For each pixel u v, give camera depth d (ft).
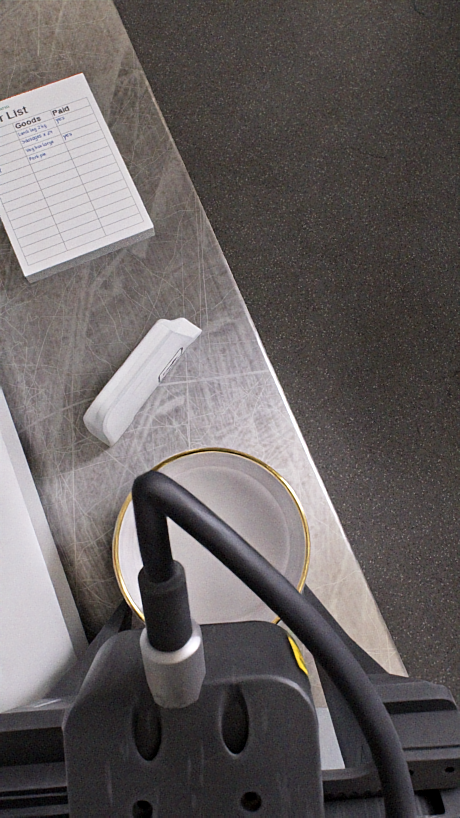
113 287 1.087
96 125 1.122
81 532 0.993
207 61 4.683
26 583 0.833
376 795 0.617
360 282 4.337
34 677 0.795
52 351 1.057
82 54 1.187
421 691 0.612
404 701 0.604
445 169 4.557
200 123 4.566
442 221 4.464
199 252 1.108
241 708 0.368
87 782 0.363
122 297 1.083
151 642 0.342
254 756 0.363
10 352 1.054
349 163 4.539
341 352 4.219
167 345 0.941
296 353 4.206
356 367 4.200
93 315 1.074
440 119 4.647
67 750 0.362
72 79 1.140
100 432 0.939
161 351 0.934
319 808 0.366
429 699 0.604
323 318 4.269
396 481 4.039
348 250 4.387
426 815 0.589
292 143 4.558
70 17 1.204
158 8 4.768
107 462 1.019
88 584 0.976
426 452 4.089
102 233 1.076
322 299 4.299
